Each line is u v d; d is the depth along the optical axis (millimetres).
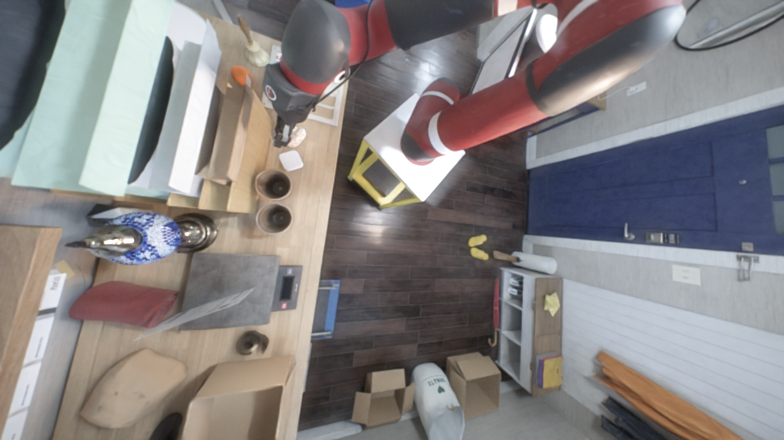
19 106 291
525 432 1664
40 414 502
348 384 1618
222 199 599
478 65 2360
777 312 1047
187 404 618
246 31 634
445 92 544
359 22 346
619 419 1440
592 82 231
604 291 1692
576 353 1815
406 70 1996
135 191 432
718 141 1282
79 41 266
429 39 359
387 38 371
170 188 364
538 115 296
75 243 350
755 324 1096
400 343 1800
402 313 1825
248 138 580
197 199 581
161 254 475
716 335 1193
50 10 302
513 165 2474
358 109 1790
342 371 1608
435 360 1918
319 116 809
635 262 1553
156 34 287
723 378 1155
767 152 1130
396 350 1783
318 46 289
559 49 232
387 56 1928
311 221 779
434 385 1620
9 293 250
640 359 1456
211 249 662
